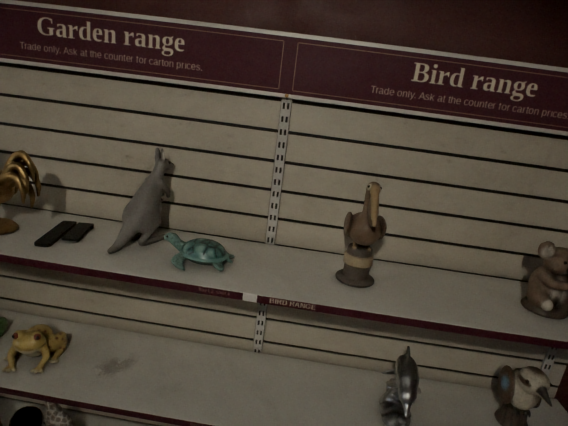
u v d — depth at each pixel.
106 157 1.089
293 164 1.056
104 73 1.008
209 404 0.983
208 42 0.967
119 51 0.990
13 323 1.188
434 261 1.089
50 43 0.999
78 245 0.942
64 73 1.043
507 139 0.988
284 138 1.030
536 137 0.981
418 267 1.081
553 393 1.168
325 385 1.103
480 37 0.940
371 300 0.861
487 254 1.071
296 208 1.082
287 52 0.958
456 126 0.990
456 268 1.089
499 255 1.069
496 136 0.988
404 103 0.966
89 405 0.940
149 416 0.933
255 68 0.974
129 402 0.956
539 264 1.066
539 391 0.940
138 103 1.042
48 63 1.013
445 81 0.945
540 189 1.013
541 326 0.841
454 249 1.075
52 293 1.221
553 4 0.908
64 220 1.085
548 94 0.933
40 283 1.217
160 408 0.951
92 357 1.091
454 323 0.808
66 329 1.194
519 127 0.959
